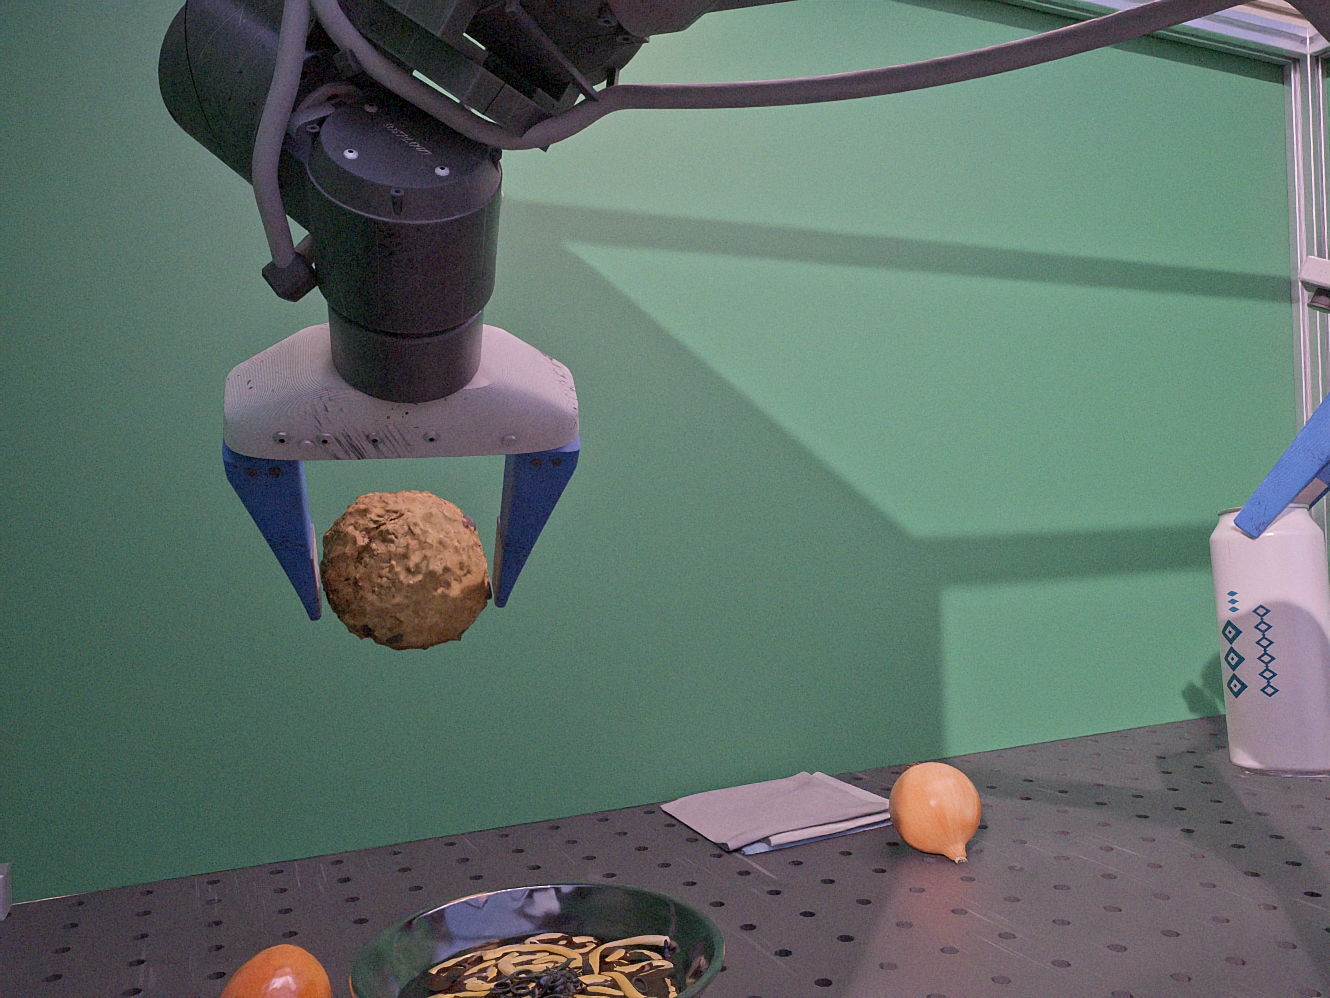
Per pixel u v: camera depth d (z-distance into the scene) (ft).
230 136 1.060
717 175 3.742
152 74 2.989
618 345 3.568
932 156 4.145
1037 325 4.353
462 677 3.319
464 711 3.320
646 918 2.067
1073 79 4.469
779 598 3.808
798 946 2.392
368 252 1.019
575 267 3.509
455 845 3.195
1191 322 4.736
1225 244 4.842
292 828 3.099
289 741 3.101
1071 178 4.451
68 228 2.892
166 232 2.994
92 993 2.256
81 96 2.913
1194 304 4.747
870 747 3.959
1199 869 2.808
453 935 2.040
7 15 2.843
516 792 3.384
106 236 2.931
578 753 3.475
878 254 4.026
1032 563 4.313
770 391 3.813
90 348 2.908
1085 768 3.887
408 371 1.152
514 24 0.966
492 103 0.986
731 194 3.764
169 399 2.988
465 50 0.954
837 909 2.604
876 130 4.035
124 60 2.960
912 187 4.101
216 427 3.037
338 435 1.230
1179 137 4.731
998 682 4.224
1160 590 4.616
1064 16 4.456
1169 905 2.568
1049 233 4.393
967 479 4.181
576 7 0.955
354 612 1.573
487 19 0.952
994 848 3.025
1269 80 4.996
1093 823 3.230
